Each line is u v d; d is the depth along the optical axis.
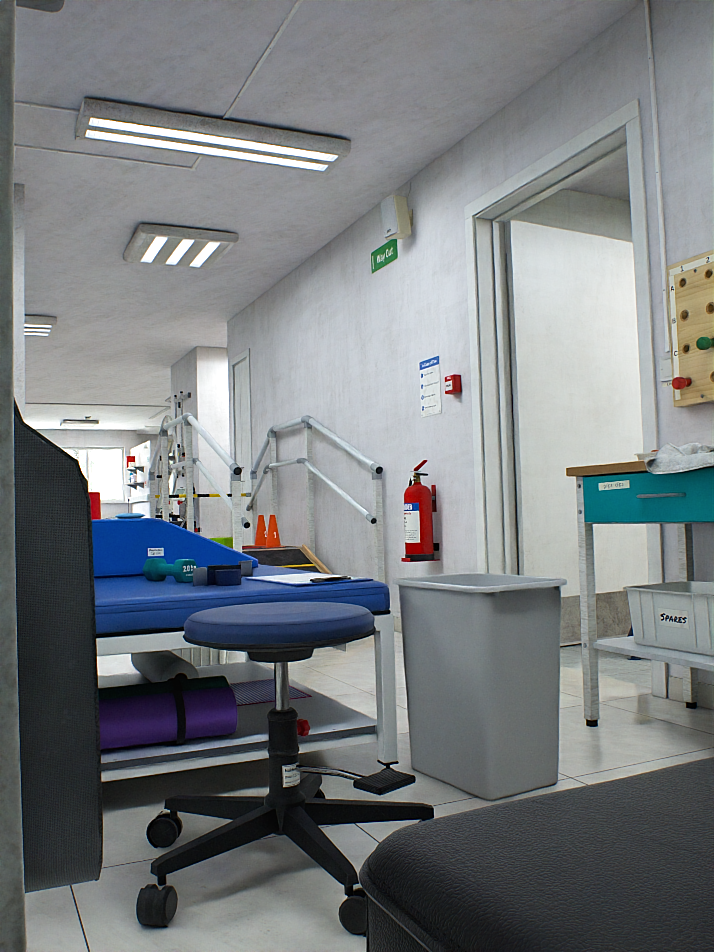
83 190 4.578
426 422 4.436
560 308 4.133
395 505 4.769
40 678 0.479
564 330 4.138
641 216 2.972
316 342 5.830
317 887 1.507
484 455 3.939
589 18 3.067
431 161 4.347
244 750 2.029
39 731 0.474
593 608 2.577
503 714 1.947
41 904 1.455
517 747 1.967
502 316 4.016
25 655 0.478
